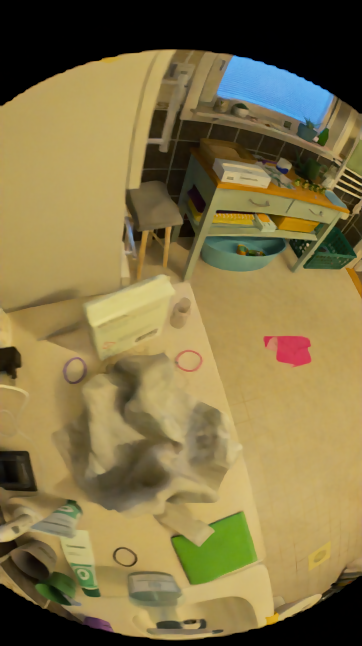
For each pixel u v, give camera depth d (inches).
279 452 52.13
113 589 11.63
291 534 44.22
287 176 44.66
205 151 39.22
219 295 64.51
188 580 13.03
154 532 14.63
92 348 18.96
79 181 11.86
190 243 69.67
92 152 10.27
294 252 77.13
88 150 10.05
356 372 64.12
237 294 65.64
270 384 57.90
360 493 49.84
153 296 14.84
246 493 16.69
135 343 19.10
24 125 6.47
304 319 66.95
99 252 18.02
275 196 42.60
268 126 34.96
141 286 14.23
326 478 50.91
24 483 13.04
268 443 52.59
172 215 46.45
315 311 68.99
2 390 16.40
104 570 12.47
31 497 13.77
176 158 44.64
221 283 66.06
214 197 41.00
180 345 20.24
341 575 35.15
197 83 24.96
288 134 35.83
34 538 12.39
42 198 11.92
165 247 58.33
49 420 16.43
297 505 47.51
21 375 17.16
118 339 16.89
